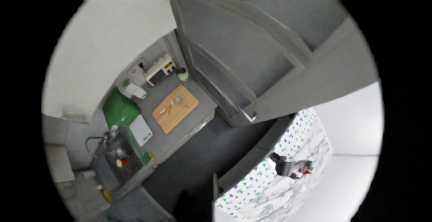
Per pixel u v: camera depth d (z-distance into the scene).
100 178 0.668
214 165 1.597
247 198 0.799
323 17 0.384
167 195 1.499
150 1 0.150
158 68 0.685
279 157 0.755
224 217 0.682
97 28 0.088
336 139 0.717
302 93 0.252
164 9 0.211
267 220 0.736
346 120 0.490
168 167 1.582
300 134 0.886
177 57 0.881
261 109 0.552
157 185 1.524
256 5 0.166
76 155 0.402
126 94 0.732
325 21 0.409
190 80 0.829
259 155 1.392
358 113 0.293
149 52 0.613
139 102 0.802
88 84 0.184
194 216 1.206
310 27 0.863
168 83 0.825
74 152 0.367
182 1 0.322
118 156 0.875
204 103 0.802
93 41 0.108
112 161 0.745
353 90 0.076
